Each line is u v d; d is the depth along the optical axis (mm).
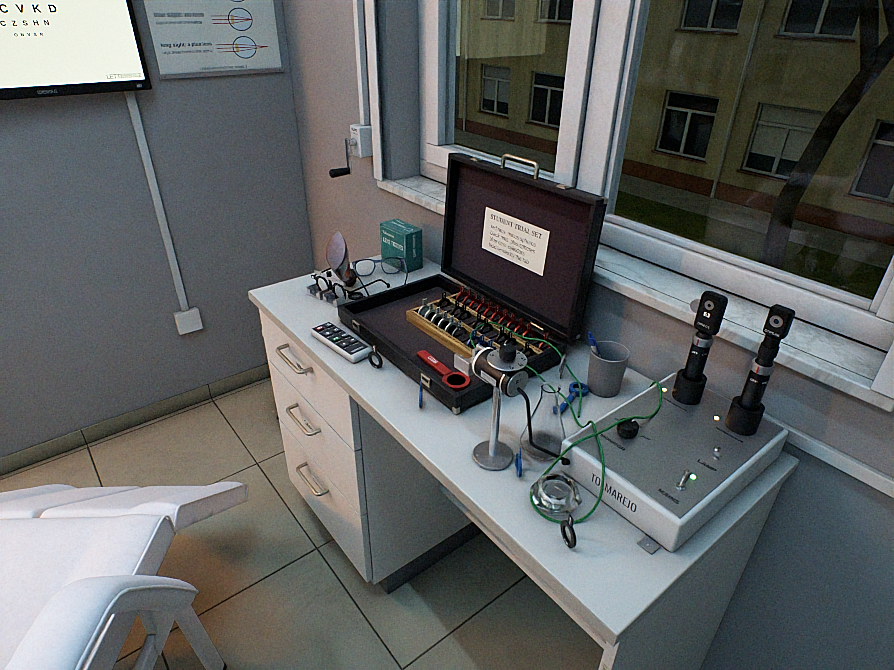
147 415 2195
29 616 908
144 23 1684
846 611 995
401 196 1643
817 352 909
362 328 1242
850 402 881
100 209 1813
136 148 1805
